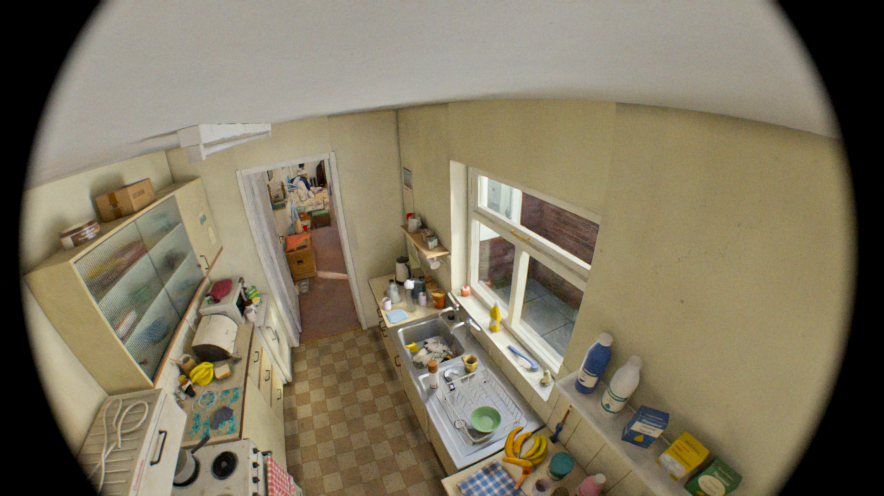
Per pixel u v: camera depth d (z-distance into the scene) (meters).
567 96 0.671
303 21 0.103
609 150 0.727
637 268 0.724
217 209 2.128
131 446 0.605
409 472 1.803
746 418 0.420
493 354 1.718
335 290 4.070
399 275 2.522
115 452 0.561
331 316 3.538
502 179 1.511
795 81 0.094
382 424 2.195
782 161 0.321
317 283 4.244
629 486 0.777
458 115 1.491
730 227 0.454
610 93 0.453
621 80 0.281
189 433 1.125
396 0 0.096
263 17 0.088
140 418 0.717
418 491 1.665
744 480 0.393
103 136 0.224
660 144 0.575
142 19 0.053
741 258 0.439
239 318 2.063
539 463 1.101
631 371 0.682
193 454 1.032
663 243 0.631
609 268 0.825
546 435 1.232
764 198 0.372
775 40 0.062
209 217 2.023
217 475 0.958
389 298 2.232
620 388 0.701
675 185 0.565
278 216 4.445
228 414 1.285
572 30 0.129
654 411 0.619
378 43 0.166
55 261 0.564
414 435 2.102
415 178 2.391
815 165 0.264
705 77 0.166
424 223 2.424
